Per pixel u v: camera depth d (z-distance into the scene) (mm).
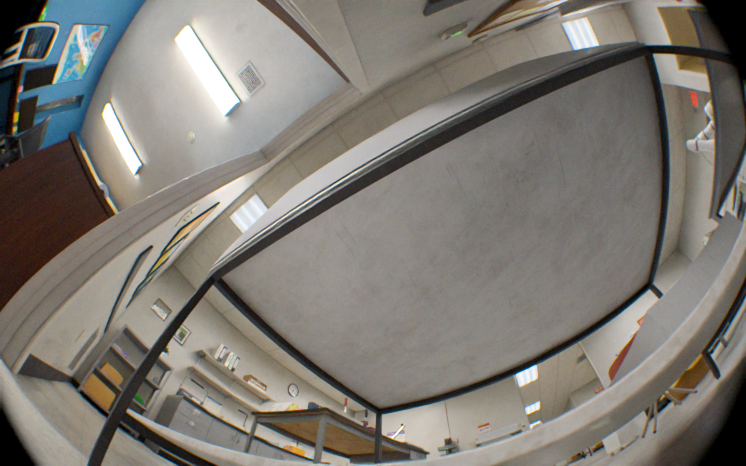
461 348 913
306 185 1084
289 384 4294
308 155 2467
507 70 1023
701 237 1671
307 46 1730
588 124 471
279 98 1965
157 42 1528
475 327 847
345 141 2385
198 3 1377
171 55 1647
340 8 312
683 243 2355
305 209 629
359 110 2229
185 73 1776
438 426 4040
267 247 714
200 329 3268
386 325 850
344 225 666
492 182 585
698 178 1487
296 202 745
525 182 576
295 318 860
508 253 684
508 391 3820
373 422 4910
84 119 1826
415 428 4265
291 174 2572
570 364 4486
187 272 3396
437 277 736
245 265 754
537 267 706
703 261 130
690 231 2047
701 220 1616
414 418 4503
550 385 5014
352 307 813
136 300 2437
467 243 674
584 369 4770
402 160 545
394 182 602
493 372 1023
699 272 132
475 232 656
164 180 2372
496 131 522
